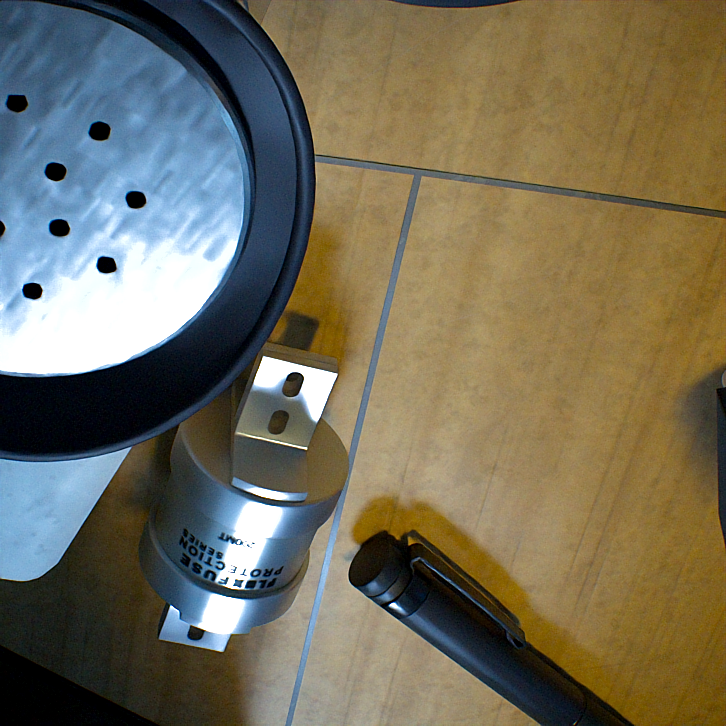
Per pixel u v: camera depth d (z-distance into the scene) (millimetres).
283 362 265
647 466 305
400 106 257
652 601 327
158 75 136
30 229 144
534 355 288
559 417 297
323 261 274
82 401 156
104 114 138
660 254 277
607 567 321
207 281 149
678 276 280
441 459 302
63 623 322
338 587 320
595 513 312
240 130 140
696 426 300
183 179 142
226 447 274
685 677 342
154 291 149
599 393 294
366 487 305
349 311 281
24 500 230
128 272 147
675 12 250
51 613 320
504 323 284
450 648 316
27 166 140
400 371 289
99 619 322
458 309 282
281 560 279
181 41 135
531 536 315
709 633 334
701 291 282
